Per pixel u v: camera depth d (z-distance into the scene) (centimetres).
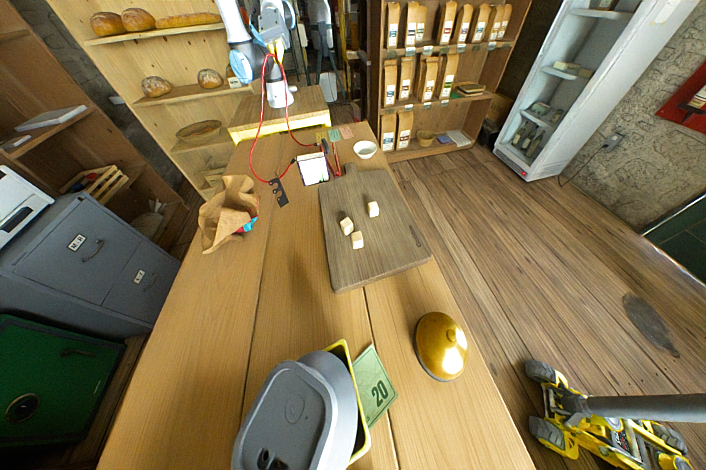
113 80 113.4
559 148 168.0
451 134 242.5
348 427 14.4
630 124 146.9
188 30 108.6
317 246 39.0
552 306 118.4
